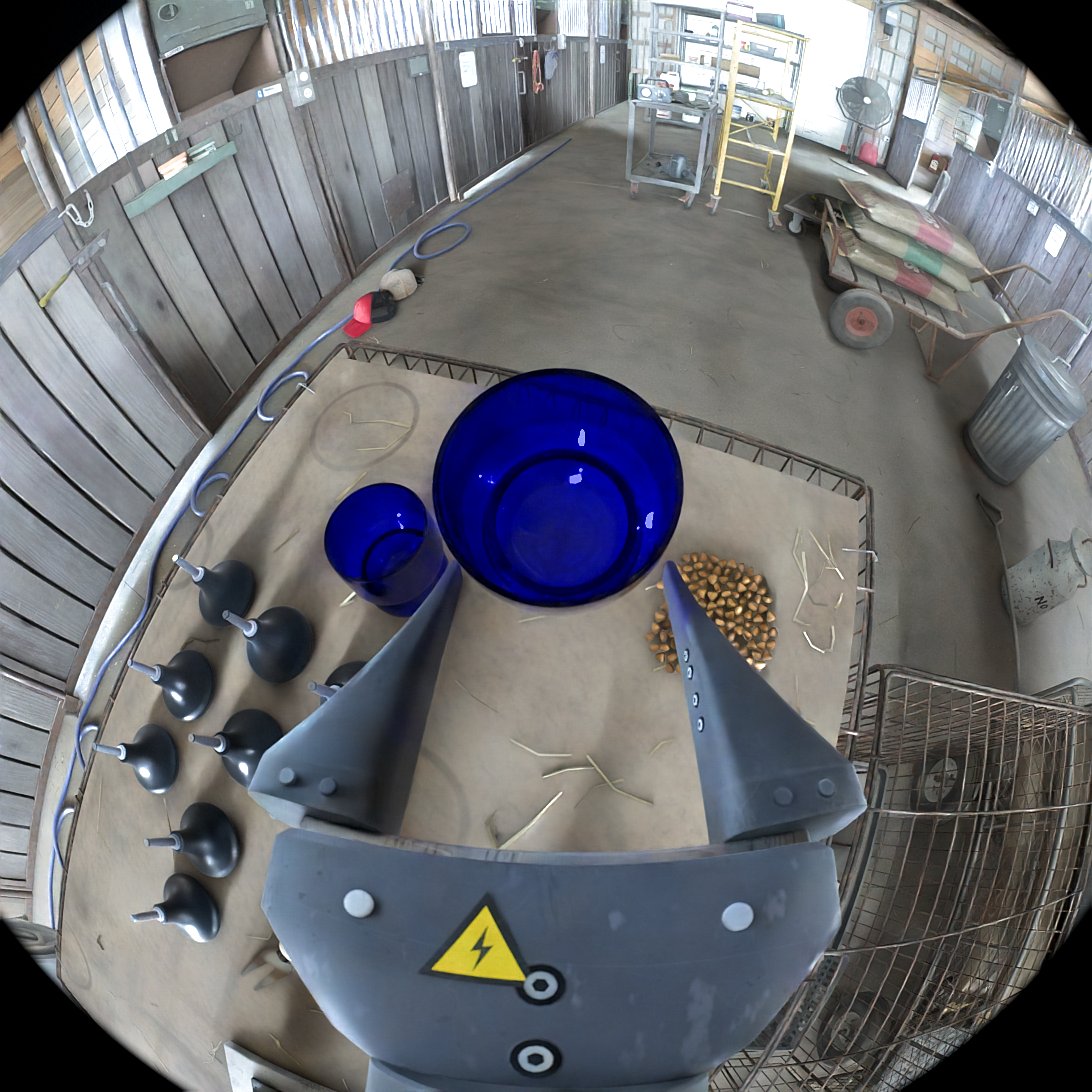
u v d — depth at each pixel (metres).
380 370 0.548
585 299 1.898
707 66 3.207
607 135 3.693
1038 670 0.936
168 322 1.201
